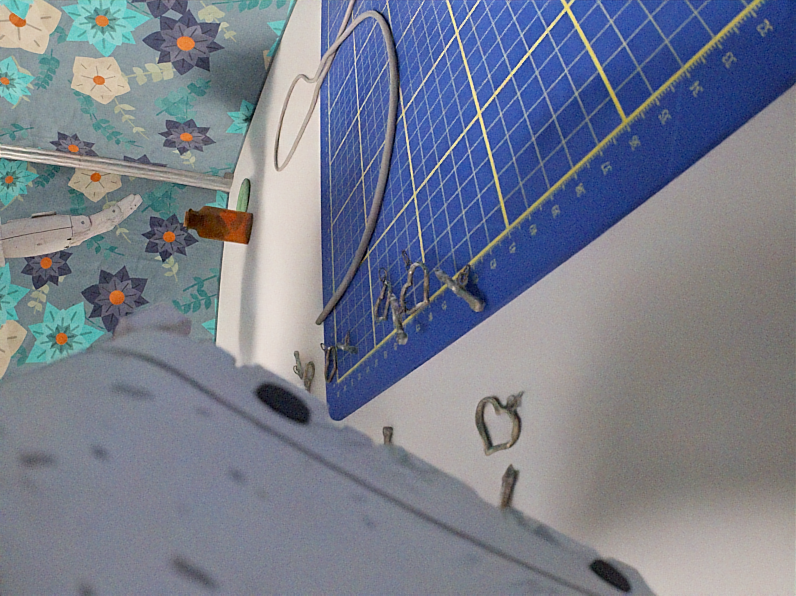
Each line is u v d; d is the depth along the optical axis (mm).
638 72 111
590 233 123
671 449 97
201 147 882
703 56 94
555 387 132
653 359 105
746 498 79
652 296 107
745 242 87
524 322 147
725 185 92
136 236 865
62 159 828
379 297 230
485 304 161
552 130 140
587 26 129
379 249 244
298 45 545
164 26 630
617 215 116
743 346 85
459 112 190
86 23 595
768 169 83
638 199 110
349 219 289
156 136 839
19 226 450
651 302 107
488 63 174
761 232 84
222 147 889
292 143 480
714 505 85
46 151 817
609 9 121
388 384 218
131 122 797
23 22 566
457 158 187
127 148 856
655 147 106
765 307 82
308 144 418
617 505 107
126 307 812
